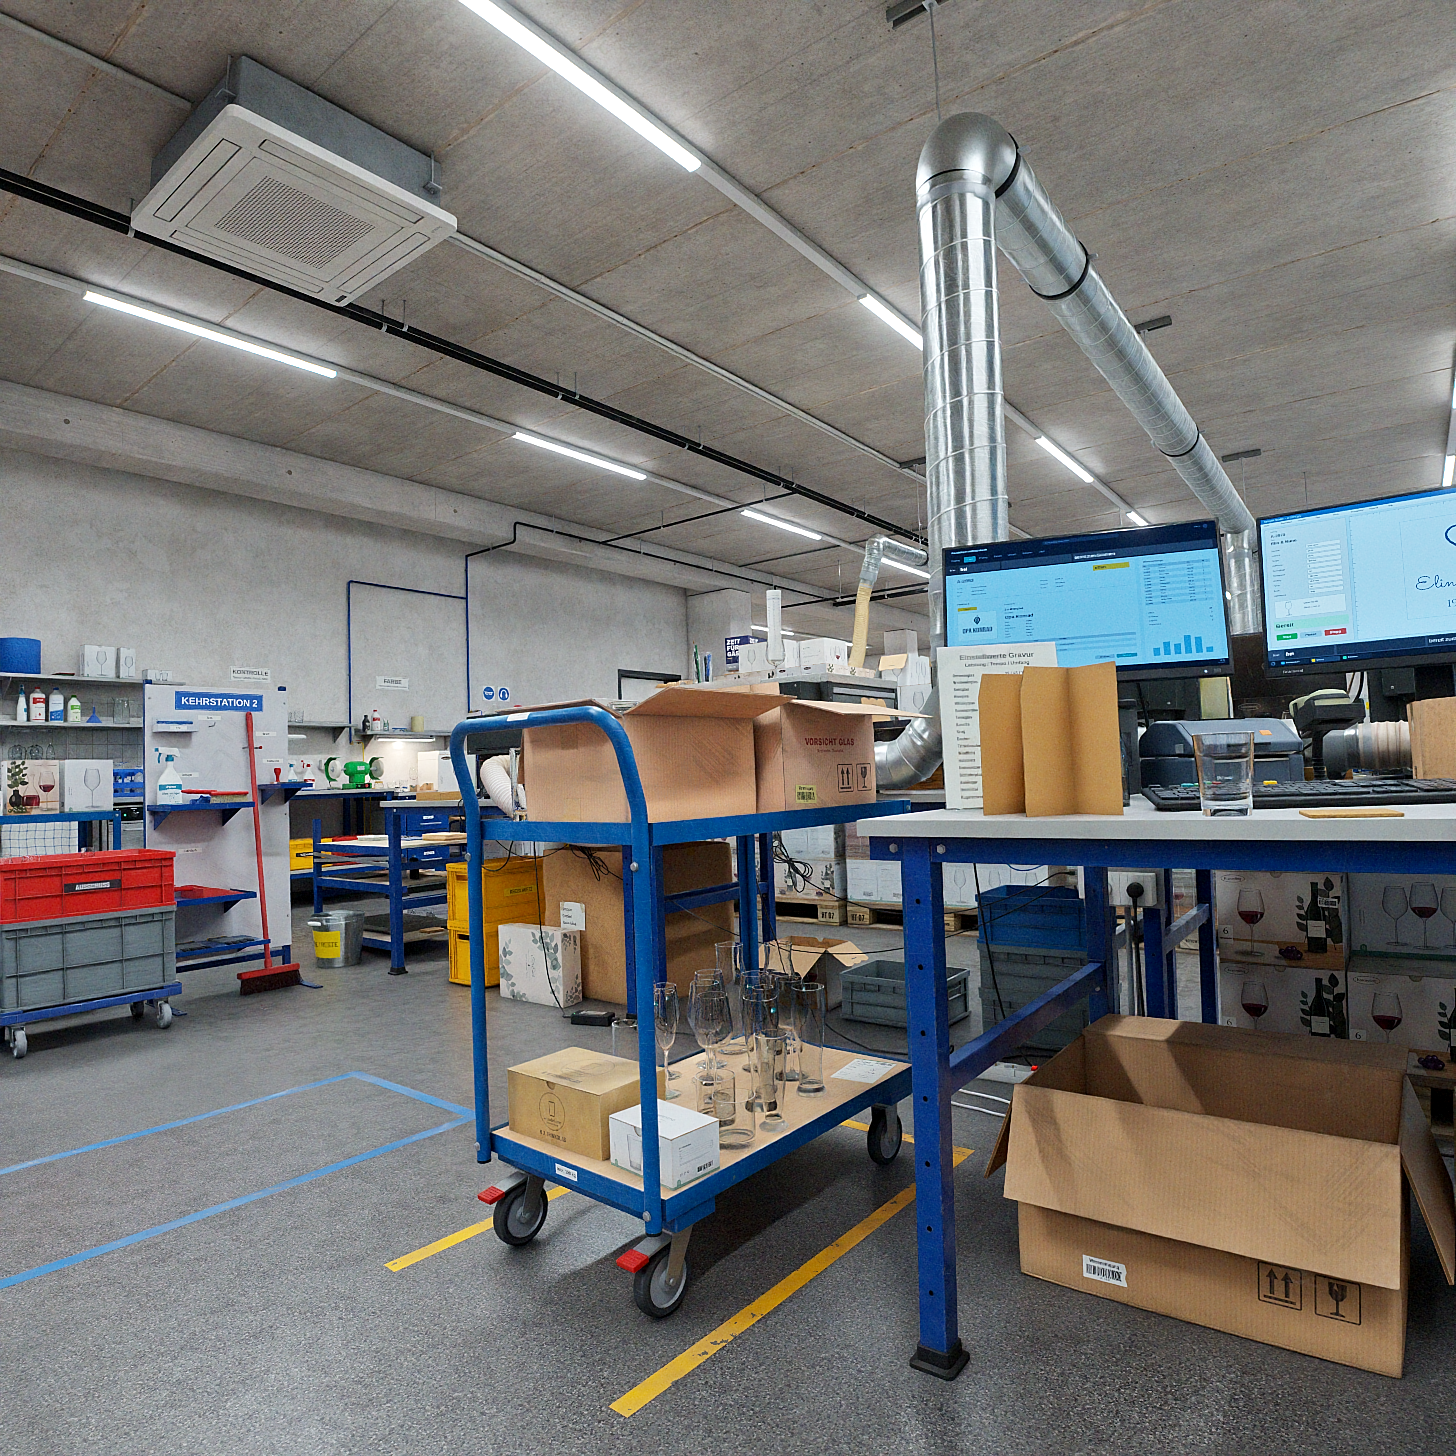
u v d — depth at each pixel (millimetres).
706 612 11464
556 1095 1713
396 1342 1441
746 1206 1898
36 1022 3527
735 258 4539
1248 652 2465
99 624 6377
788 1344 1416
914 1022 1372
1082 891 2398
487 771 3857
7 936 3031
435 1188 2019
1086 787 1318
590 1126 1655
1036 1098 1574
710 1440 1204
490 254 4348
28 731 5818
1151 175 3923
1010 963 2934
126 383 5568
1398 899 2249
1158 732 1691
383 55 3107
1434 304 5076
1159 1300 1440
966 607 1888
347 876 5103
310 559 7700
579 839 1608
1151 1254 1451
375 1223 1855
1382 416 6851
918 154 3772
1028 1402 1250
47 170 3553
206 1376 1345
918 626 15433
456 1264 1688
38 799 3737
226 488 6762
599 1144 1640
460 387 5923
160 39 2947
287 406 6070
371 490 7424
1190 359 5824
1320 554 1663
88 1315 1503
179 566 6841
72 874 3205
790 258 4555
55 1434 1201
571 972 3685
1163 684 2400
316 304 4471
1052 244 3108
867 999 3266
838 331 5360
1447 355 5757
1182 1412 1205
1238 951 2303
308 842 6863
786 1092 1970
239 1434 1216
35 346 5008
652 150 3697
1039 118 3555
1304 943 2209
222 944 3875
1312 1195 1284
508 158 3704
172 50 3000
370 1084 2748
